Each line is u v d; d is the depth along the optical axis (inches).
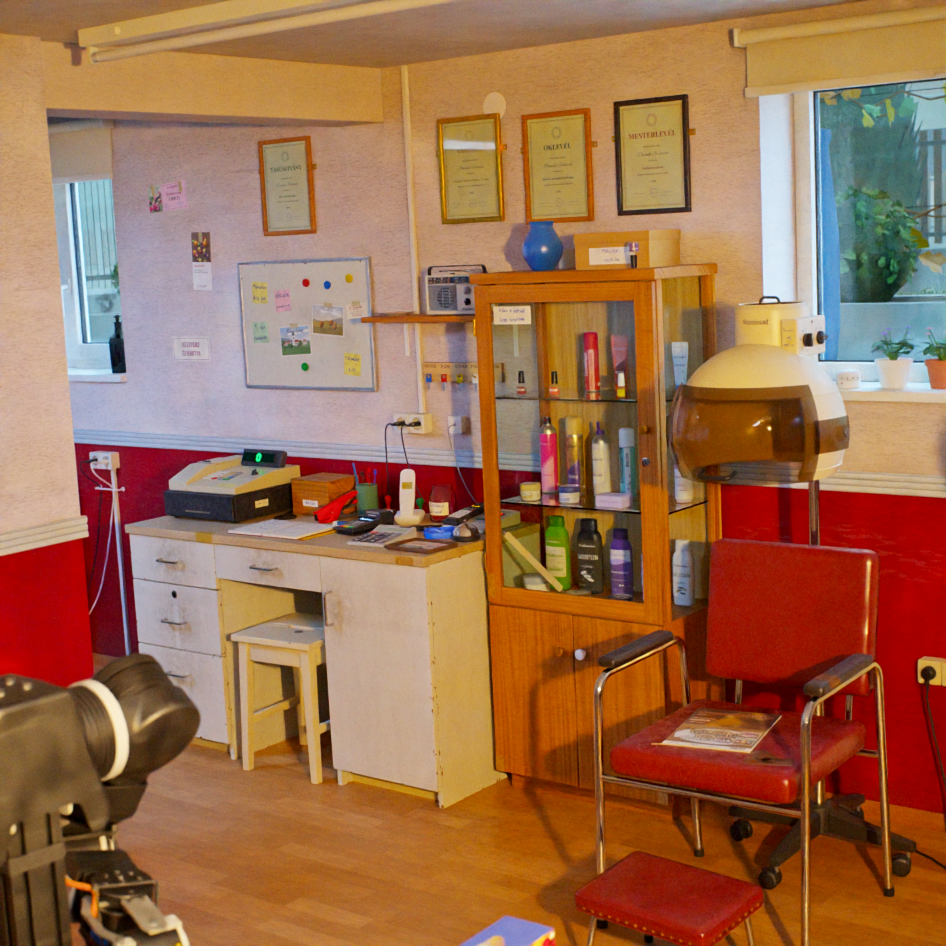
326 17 133.33
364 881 161.30
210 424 228.37
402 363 204.15
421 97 195.88
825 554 151.28
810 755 133.37
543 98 184.78
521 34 172.75
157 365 233.62
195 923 153.05
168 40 145.59
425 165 197.06
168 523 206.09
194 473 209.68
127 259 234.30
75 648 163.23
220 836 175.69
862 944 141.50
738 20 168.04
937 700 165.43
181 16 143.01
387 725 183.29
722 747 141.85
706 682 176.70
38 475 158.41
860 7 159.54
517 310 174.47
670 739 144.82
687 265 168.27
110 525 244.46
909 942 141.39
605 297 166.88
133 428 239.10
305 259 211.19
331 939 148.08
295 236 212.54
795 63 164.11
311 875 163.51
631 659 148.31
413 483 196.72
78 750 59.80
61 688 59.44
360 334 207.27
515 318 174.80
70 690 59.56
